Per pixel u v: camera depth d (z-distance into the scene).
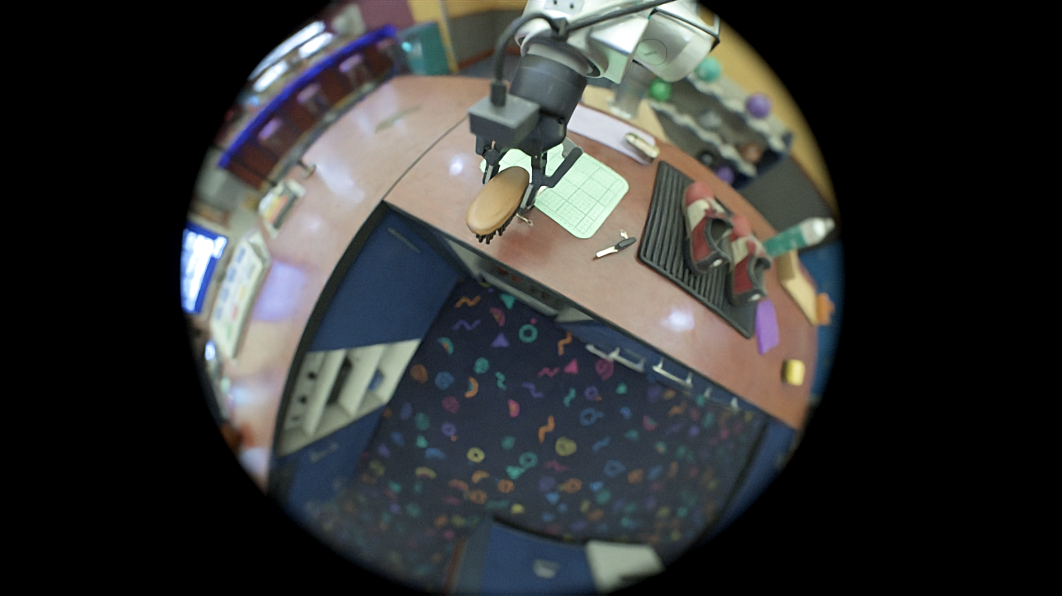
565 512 0.788
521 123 0.109
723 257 0.224
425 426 0.991
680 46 0.090
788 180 0.716
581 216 0.343
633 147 0.380
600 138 0.407
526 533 0.706
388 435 0.959
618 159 0.392
